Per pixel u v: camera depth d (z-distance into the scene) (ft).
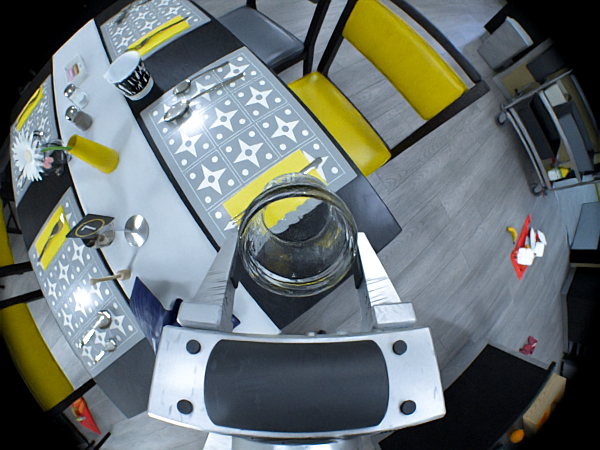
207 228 1.276
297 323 3.728
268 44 2.368
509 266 4.226
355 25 1.626
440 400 0.203
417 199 4.032
